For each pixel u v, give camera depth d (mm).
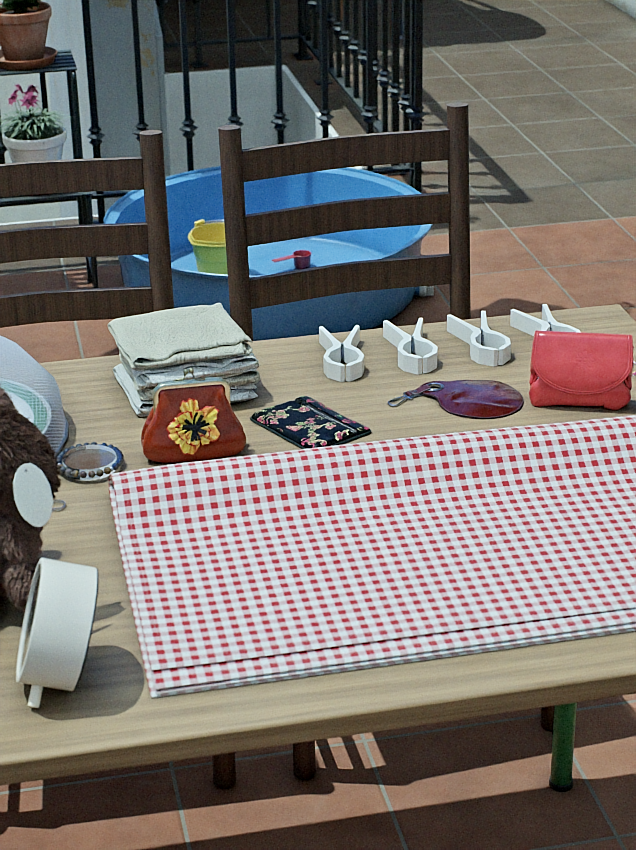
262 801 2518
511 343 2167
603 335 1969
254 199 4545
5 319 2597
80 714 1486
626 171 5043
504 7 6893
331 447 1822
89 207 4053
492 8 6881
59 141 4009
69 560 1716
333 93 5827
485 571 1667
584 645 1567
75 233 2565
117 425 1981
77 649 1455
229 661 1540
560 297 4199
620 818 2469
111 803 2519
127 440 1947
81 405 2030
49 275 4387
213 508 1761
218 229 4320
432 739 2643
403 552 1700
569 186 4932
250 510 1763
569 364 1972
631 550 1697
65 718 1481
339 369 2068
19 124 3963
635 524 1742
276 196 4545
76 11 5577
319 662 1535
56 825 2477
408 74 4802
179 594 1637
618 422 1870
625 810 2485
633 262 4397
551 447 1837
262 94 6192
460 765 2585
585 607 1603
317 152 2598
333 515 1763
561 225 4647
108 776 2576
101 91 5217
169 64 6200
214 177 4495
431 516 1761
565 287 4256
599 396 1984
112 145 5299
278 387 2064
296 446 1927
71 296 2601
